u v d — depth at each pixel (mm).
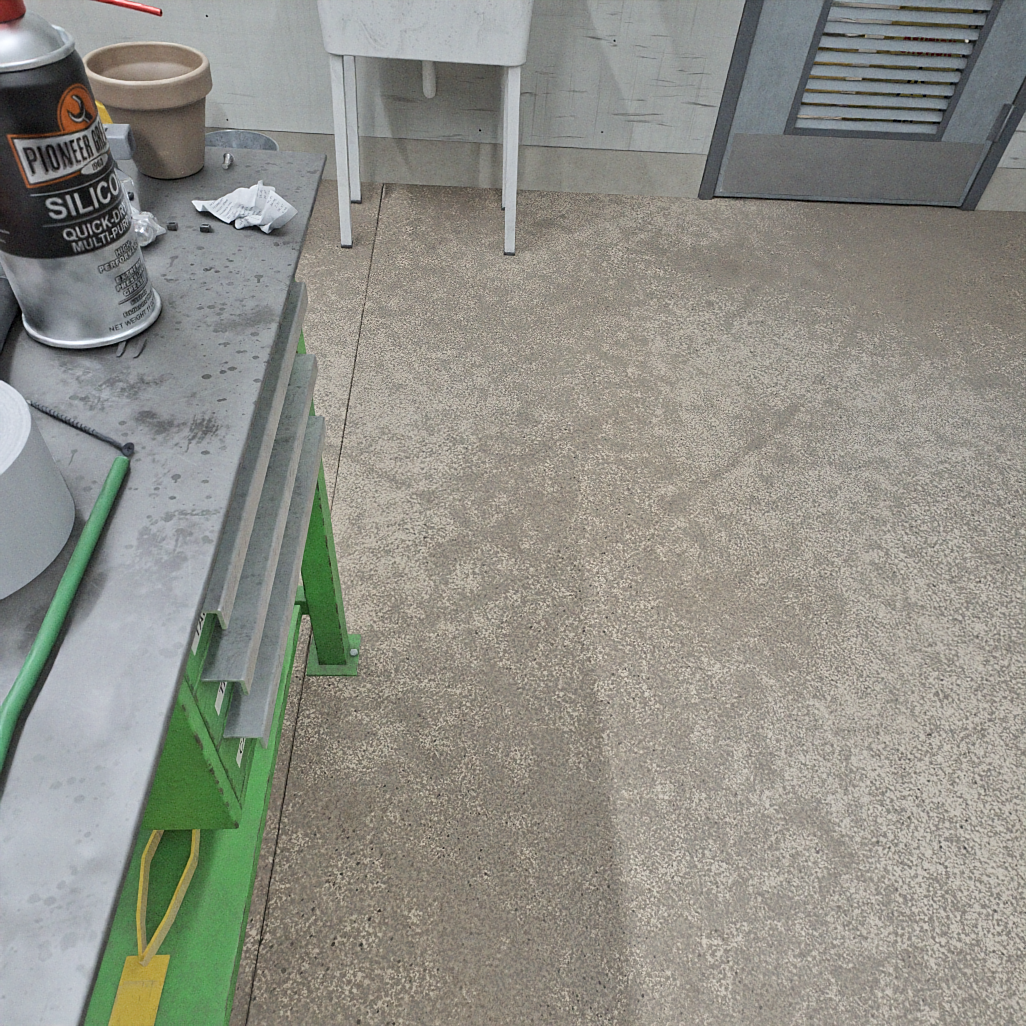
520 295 2376
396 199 2722
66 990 343
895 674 1560
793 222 2798
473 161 2755
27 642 454
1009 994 1196
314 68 2529
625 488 1857
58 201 555
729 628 1607
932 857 1324
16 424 463
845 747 1447
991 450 2035
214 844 1077
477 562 1679
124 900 1024
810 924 1241
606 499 1829
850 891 1278
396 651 1519
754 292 2472
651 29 2482
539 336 2242
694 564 1715
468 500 1798
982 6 2479
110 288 612
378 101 2605
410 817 1309
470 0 1998
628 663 1536
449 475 1847
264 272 724
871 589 1701
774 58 2551
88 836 385
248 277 717
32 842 382
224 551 610
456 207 2713
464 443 1924
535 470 1877
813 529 1808
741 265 2577
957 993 1191
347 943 1180
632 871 1275
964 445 2041
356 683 1468
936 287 2561
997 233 2835
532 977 1166
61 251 577
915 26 2520
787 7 2450
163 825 756
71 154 545
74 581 475
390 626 1557
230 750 733
